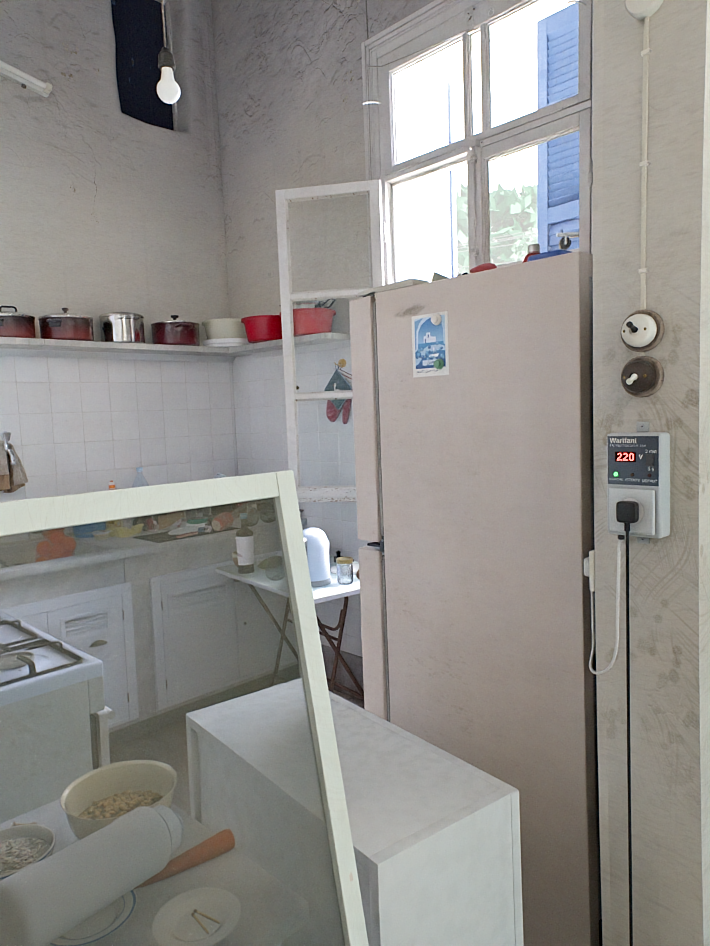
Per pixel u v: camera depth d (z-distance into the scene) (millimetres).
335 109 3435
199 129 4026
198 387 4079
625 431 1374
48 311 3488
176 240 3957
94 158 3620
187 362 4024
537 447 1605
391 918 1177
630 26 1308
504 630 1715
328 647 3810
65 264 3538
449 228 3623
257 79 3825
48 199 3470
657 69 1280
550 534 1601
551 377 1565
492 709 1762
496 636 1733
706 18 1219
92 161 3613
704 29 1222
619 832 1461
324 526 3761
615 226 1355
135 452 3822
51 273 3492
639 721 1408
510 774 1741
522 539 1655
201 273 4076
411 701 1959
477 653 1780
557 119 2626
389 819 1277
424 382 1825
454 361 1751
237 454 4278
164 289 3917
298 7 3545
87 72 3588
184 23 3968
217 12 4027
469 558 1771
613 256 1362
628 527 1311
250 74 3865
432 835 1226
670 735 1366
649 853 1420
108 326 3483
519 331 1613
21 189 3384
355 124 3355
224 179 4129
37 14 3417
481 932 1313
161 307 3908
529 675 1675
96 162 3628
